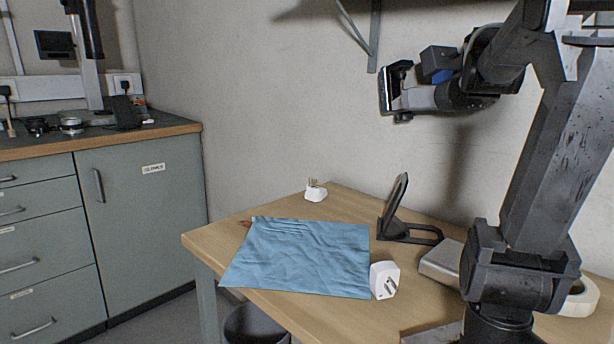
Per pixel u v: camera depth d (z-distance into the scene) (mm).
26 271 1174
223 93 1314
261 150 1225
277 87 1089
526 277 330
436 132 755
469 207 741
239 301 1615
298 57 996
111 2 1657
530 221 288
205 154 1526
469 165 720
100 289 1365
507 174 672
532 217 286
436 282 572
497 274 335
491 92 492
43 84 1515
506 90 482
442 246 617
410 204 842
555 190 267
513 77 444
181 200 1520
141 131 1307
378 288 519
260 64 1122
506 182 677
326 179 1028
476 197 725
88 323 1365
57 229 1208
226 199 1484
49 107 1588
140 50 1767
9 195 1091
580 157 247
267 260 620
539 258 340
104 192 1287
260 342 1357
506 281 332
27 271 1176
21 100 1476
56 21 1530
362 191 940
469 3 652
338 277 576
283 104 1087
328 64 924
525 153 280
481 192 715
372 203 867
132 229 1397
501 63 416
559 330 477
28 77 1474
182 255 1592
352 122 911
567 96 230
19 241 1139
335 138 966
